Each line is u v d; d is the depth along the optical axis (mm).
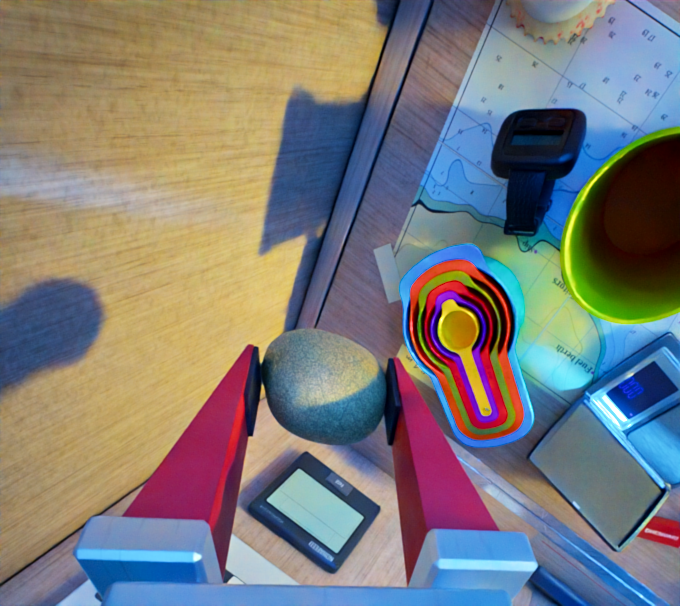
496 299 342
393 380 167
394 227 376
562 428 379
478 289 332
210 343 363
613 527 390
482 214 342
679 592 470
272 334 451
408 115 326
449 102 311
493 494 500
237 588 93
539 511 486
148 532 98
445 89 307
